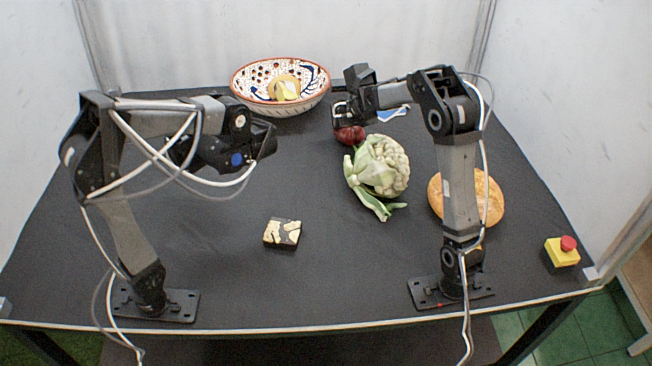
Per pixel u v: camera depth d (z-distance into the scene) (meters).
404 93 0.711
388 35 1.323
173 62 1.323
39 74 0.943
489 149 1.143
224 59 1.344
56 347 0.868
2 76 0.776
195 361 1.205
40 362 1.336
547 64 0.968
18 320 0.673
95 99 0.437
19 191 0.861
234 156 0.679
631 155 0.679
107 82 1.328
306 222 0.913
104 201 0.459
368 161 0.890
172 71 1.349
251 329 0.707
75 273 0.778
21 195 0.869
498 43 1.222
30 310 0.695
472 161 0.652
